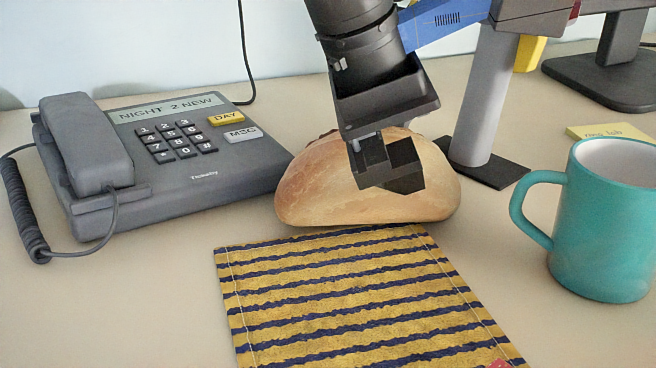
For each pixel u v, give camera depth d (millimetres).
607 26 822
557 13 385
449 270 456
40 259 462
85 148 484
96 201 463
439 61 883
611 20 815
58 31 697
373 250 476
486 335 398
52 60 710
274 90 771
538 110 734
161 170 524
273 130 669
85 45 716
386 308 418
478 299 428
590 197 404
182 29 751
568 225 428
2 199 535
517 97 769
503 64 539
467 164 597
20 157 602
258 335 392
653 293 444
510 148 644
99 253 470
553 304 431
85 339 392
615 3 717
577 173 410
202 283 442
